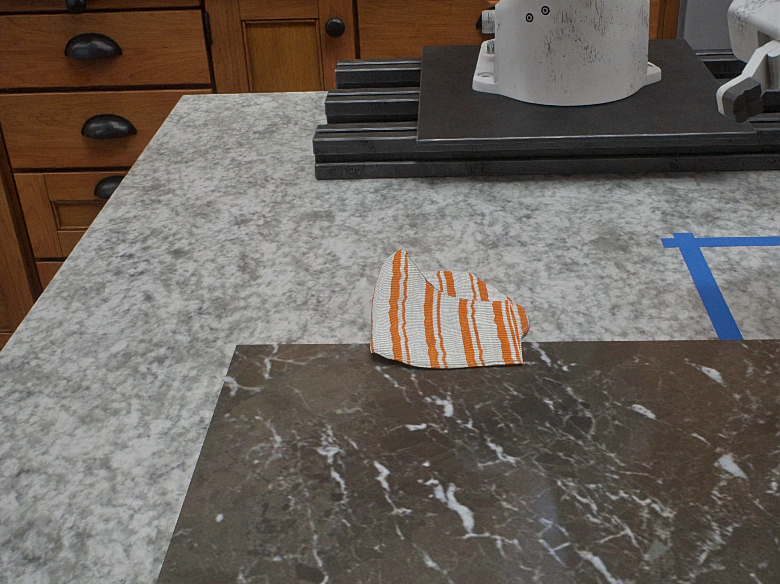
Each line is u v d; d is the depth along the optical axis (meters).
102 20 1.684
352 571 0.480
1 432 0.593
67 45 1.708
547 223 0.807
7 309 2.001
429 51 1.090
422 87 0.982
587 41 0.894
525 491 0.525
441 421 0.581
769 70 0.527
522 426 0.574
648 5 0.928
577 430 0.568
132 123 1.776
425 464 0.548
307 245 0.792
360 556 0.489
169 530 0.512
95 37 1.693
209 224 0.834
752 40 0.549
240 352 0.656
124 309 0.715
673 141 0.870
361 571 0.480
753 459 0.539
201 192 0.894
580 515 0.507
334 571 0.481
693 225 0.792
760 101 0.515
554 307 0.691
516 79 0.931
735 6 0.553
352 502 0.523
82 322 0.701
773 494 0.514
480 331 0.653
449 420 0.582
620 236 0.781
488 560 0.483
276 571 0.482
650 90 0.944
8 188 1.881
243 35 1.686
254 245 0.796
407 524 0.507
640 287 0.710
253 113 1.075
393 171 0.898
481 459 0.549
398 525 0.507
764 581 0.463
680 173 0.884
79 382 0.635
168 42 1.697
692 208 0.820
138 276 0.758
